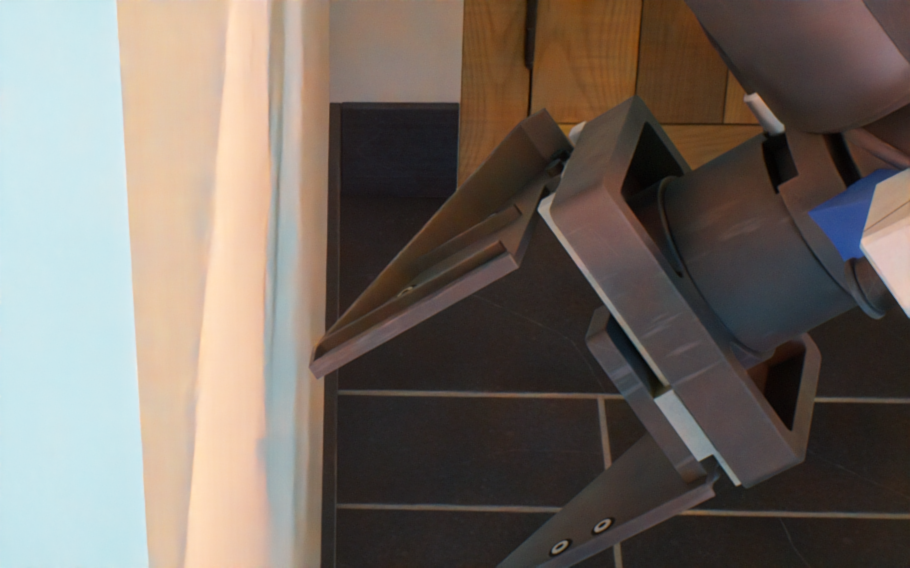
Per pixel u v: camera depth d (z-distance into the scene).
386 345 2.717
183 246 0.428
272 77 0.884
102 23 0.307
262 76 0.789
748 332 0.751
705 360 0.742
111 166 0.319
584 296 2.764
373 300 0.793
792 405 0.768
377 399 2.651
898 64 0.692
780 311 0.745
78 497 0.351
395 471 2.565
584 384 2.653
